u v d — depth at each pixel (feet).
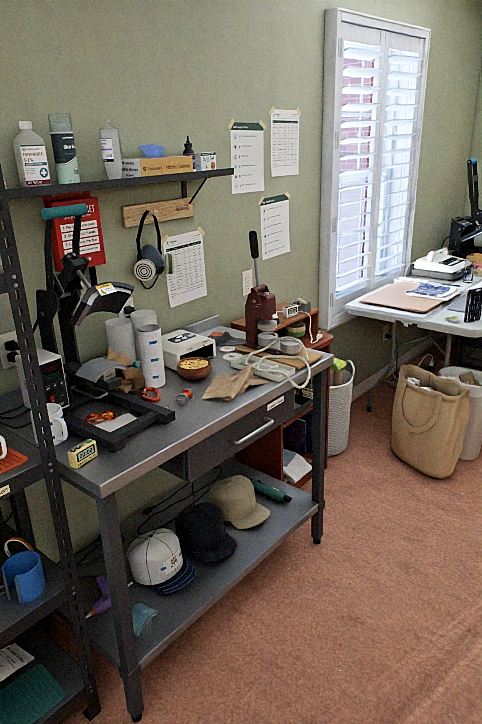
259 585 7.237
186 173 6.387
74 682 5.556
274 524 7.238
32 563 5.104
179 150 6.906
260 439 8.595
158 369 6.037
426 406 9.090
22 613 4.786
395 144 11.513
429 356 14.235
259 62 7.633
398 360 13.460
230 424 5.633
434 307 9.829
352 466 9.705
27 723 5.186
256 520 7.172
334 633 6.526
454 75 12.317
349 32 8.783
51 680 5.573
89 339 6.507
